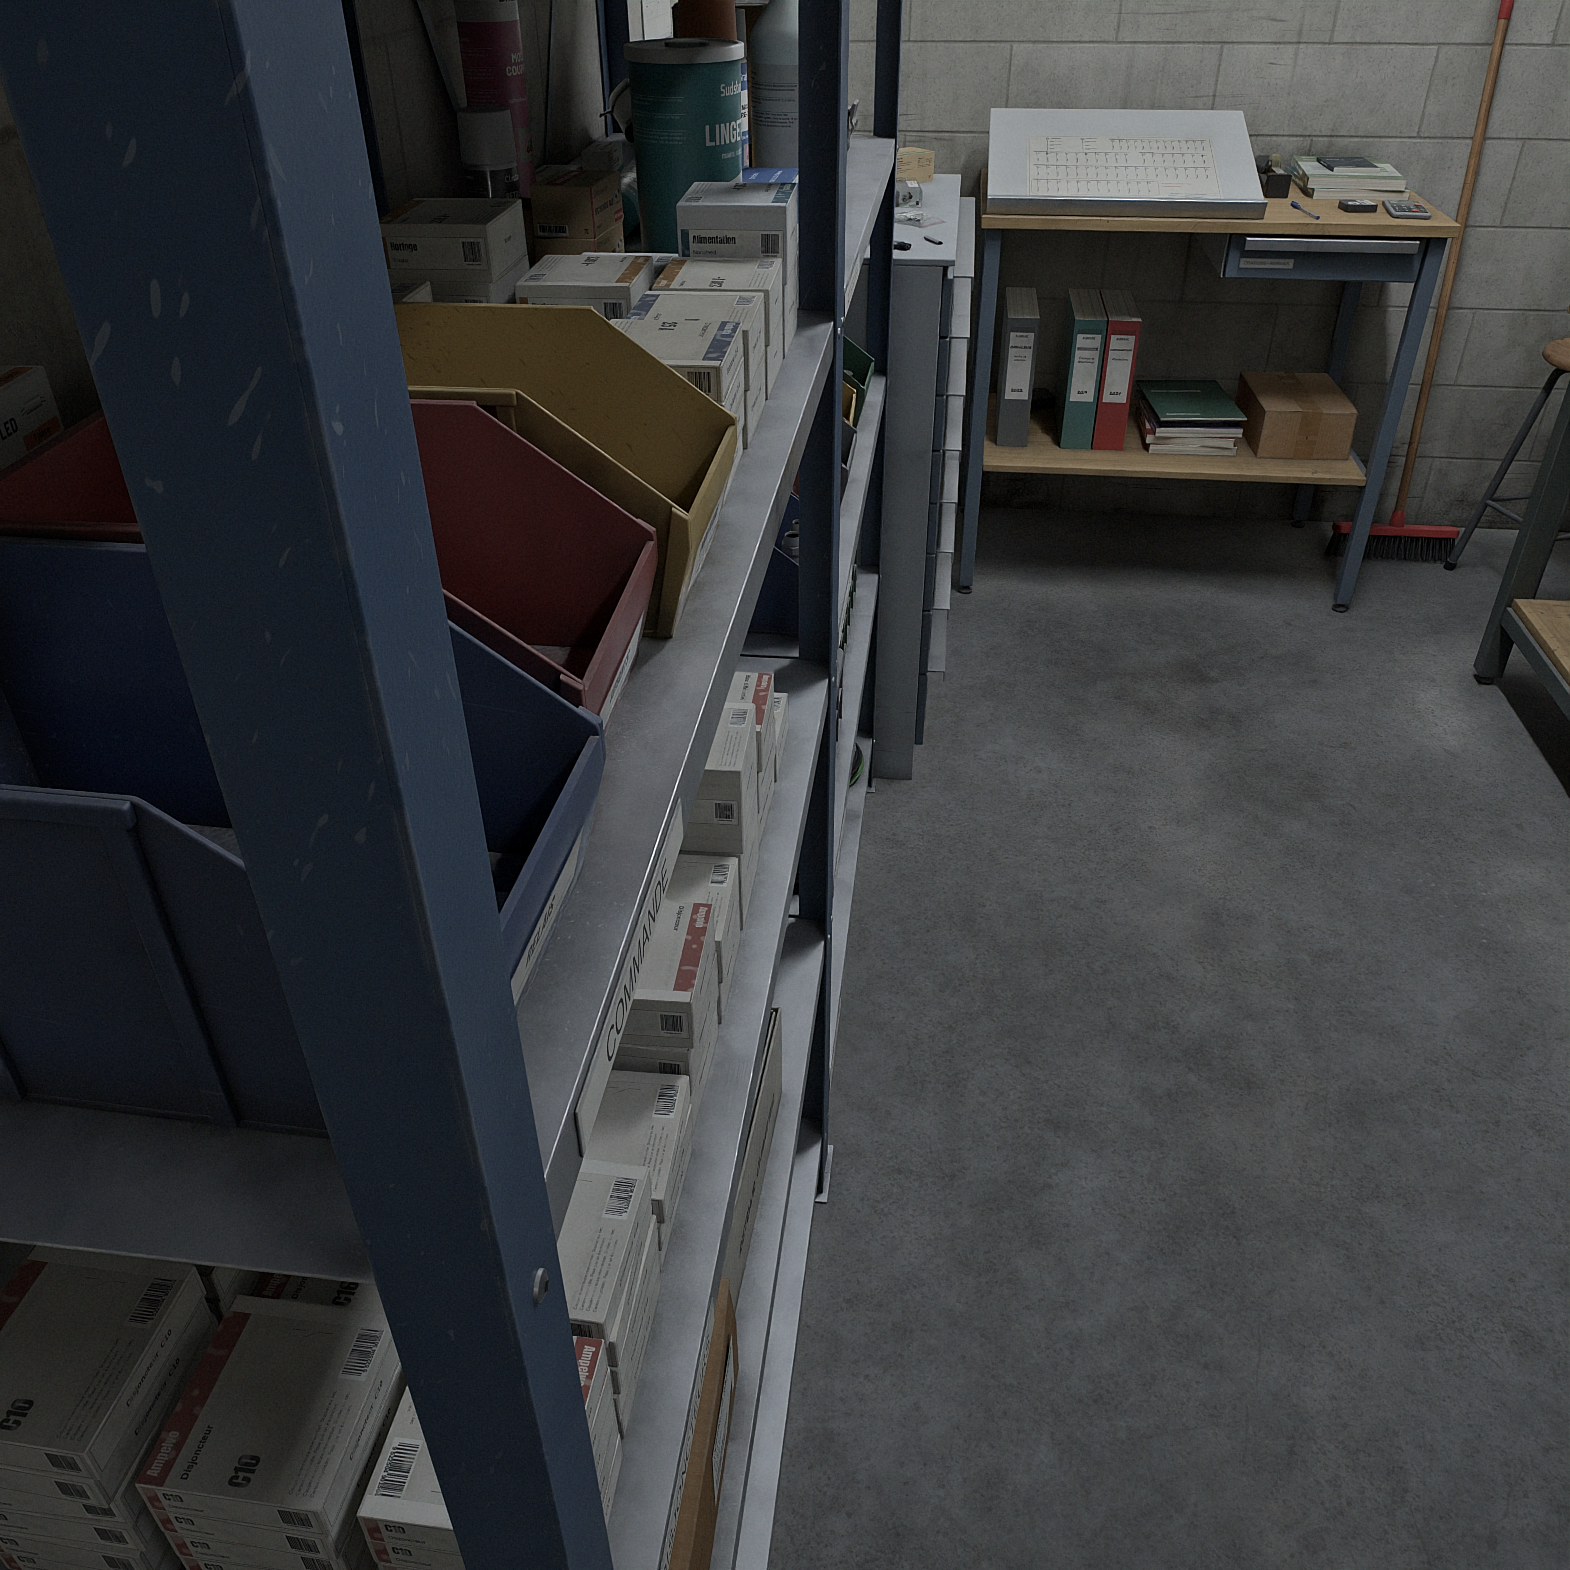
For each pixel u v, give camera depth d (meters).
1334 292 3.358
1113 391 3.141
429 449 0.588
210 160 0.187
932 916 2.303
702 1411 0.920
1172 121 3.015
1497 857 2.426
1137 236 3.343
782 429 0.905
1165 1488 1.477
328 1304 0.652
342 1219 0.370
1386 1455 1.505
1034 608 3.278
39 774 0.517
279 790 0.253
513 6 1.301
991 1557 1.418
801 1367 1.603
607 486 0.611
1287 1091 1.962
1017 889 2.363
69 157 0.189
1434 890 2.349
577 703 0.486
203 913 0.345
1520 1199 1.796
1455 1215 1.776
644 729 0.584
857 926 2.283
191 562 0.226
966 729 2.812
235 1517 0.561
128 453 0.215
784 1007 1.447
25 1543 0.604
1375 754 2.716
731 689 1.085
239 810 0.257
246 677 0.238
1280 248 2.765
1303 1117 1.920
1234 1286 1.690
